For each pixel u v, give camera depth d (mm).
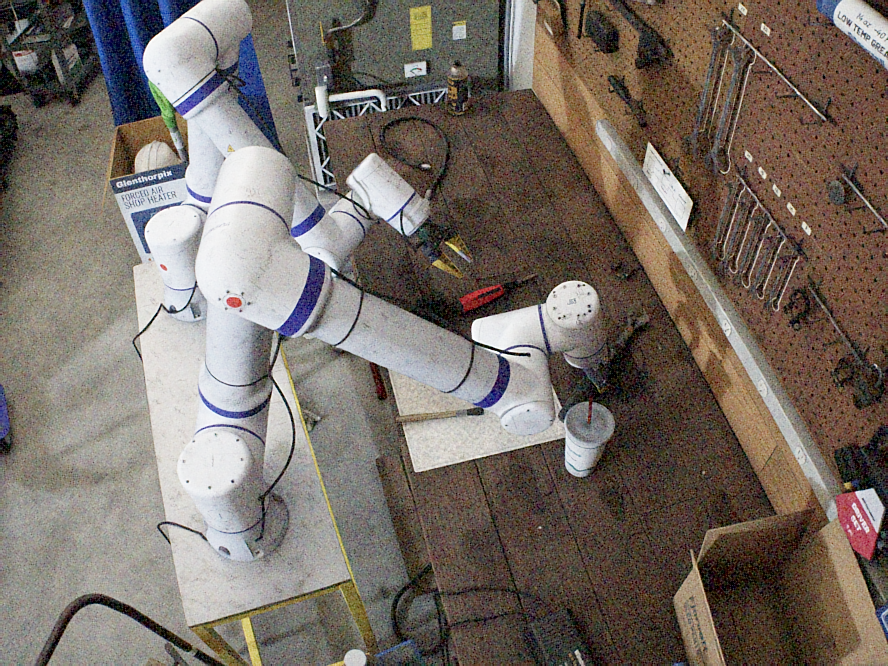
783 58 1141
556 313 1382
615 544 1457
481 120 2383
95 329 3099
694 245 1631
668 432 1623
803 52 1084
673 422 1639
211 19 1514
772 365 1402
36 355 3009
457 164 2235
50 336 3078
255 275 1041
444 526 1494
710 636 1172
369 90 2654
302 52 2536
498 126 2359
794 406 1349
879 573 1120
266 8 5005
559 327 1386
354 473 2643
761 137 1271
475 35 2661
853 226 1073
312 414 2803
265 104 3296
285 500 1705
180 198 2920
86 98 4357
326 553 1619
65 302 3208
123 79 3001
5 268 3371
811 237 1192
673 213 1654
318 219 1698
